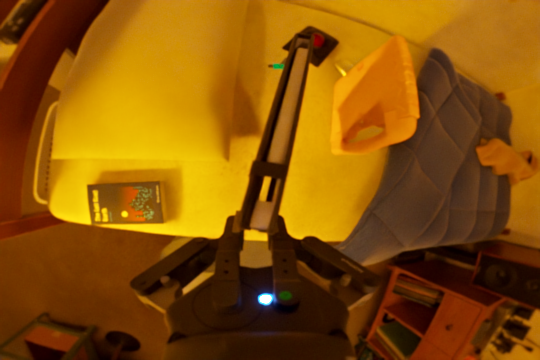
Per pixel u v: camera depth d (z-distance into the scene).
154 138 0.342
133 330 0.864
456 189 0.589
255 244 0.718
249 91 0.471
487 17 0.353
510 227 0.720
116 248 0.878
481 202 0.631
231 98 0.399
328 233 0.503
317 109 0.504
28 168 0.768
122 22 0.294
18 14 0.241
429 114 0.503
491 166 0.653
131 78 0.309
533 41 0.347
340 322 0.072
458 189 0.591
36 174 0.589
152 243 0.918
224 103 0.379
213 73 0.354
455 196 0.588
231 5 0.366
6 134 0.243
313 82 0.504
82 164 0.389
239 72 0.466
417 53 0.596
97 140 0.323
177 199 0.435
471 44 0.516
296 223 0.486
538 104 0.567
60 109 0.301
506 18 0.319
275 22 0.484
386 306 1.045
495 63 0.561
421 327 0.764
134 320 0.872
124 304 0.867
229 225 0.156
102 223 0.377
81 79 0.291
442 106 0.548
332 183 0.506
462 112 0.574
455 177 0.588
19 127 0.274
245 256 0.710
